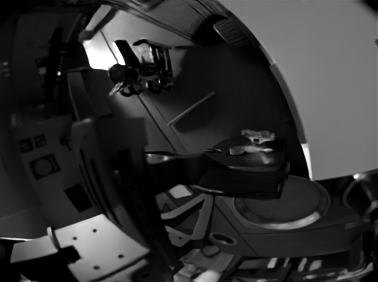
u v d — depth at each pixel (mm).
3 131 1218
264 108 185
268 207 229
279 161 108
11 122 2280
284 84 67
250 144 180
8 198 656
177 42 210
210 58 195
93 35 364
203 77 216
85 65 2075
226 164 127
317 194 166
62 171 2731
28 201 1252
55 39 1480
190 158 72
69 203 2451
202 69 211
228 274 403
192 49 203
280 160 109
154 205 61
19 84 2711
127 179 59
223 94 211
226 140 222
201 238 82
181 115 261
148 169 60
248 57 165
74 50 2374
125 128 52
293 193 193
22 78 2611
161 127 313
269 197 91
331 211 156
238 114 210
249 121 205
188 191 331
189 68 222
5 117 1743
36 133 2510
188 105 254
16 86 2640
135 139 55
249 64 169
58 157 2801
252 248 309
